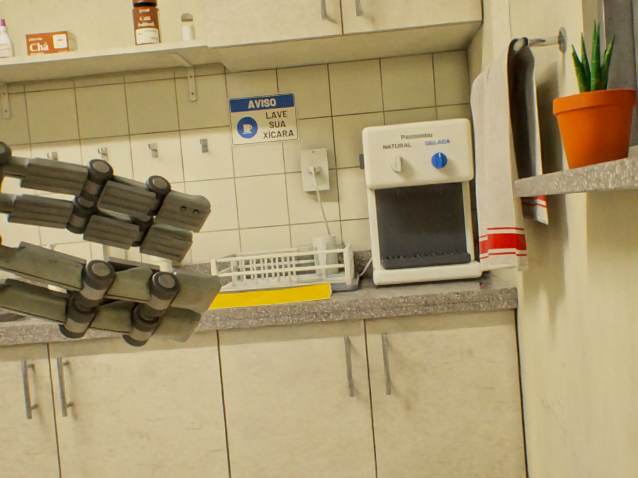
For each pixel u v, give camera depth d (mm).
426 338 1703
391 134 1879
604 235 997
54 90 2241
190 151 2223
